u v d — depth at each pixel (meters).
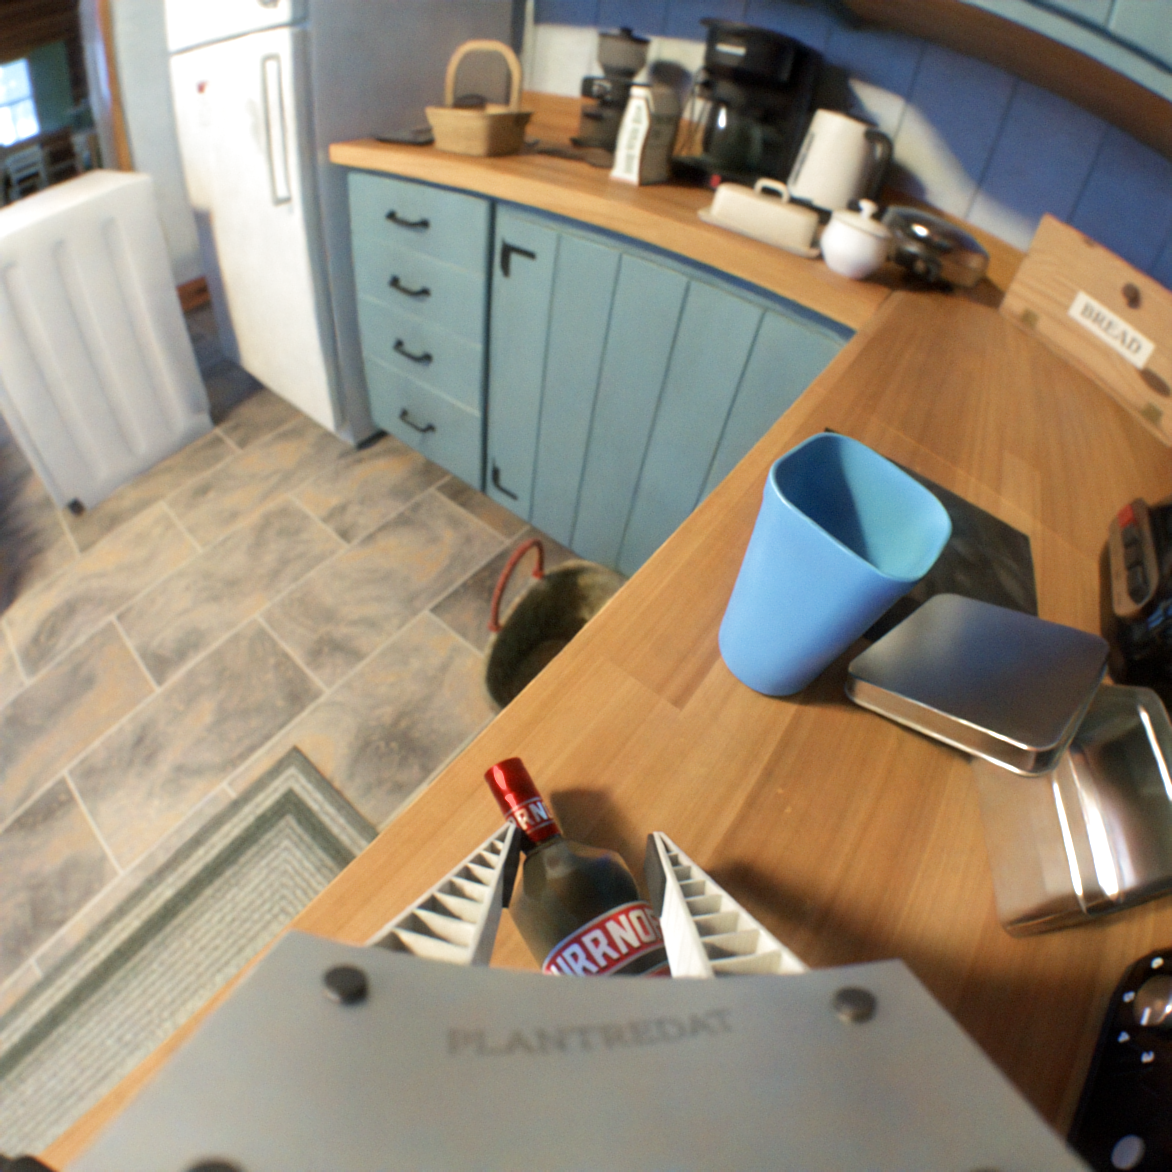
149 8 1.201
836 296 0.640
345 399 1.526
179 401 1.523
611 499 1.169
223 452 1.630
